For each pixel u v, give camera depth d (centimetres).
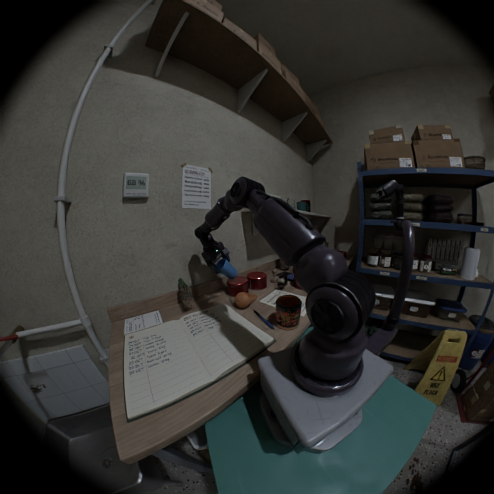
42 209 15.8
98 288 32.4
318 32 44.8
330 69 85.9
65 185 21.0
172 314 47.1
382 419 12.3
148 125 38.2
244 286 65.1
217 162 66.3
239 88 64.3
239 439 13.9
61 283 21.8
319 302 15.3
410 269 20.6
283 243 21.4
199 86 48.2
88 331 24.8
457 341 34.8
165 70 33.0
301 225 20.3
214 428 15.7
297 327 42.1
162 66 31.0
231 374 25.3
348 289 13.6
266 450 11.7
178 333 36.0
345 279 15.7
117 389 13.9
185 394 17.9
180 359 26.5
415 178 75.9
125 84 24.3
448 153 43.1
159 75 32.3
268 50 47.1
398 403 14.0
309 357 15.9
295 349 21.5
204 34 23.8
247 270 87.2
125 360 21.5
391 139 72.6
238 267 83.9
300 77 105.5
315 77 102.0
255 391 26.2
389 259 90.3
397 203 38.4
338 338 13.7
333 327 13.9
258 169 89.1
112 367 18.4
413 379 53.3
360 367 15.1
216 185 67.9
